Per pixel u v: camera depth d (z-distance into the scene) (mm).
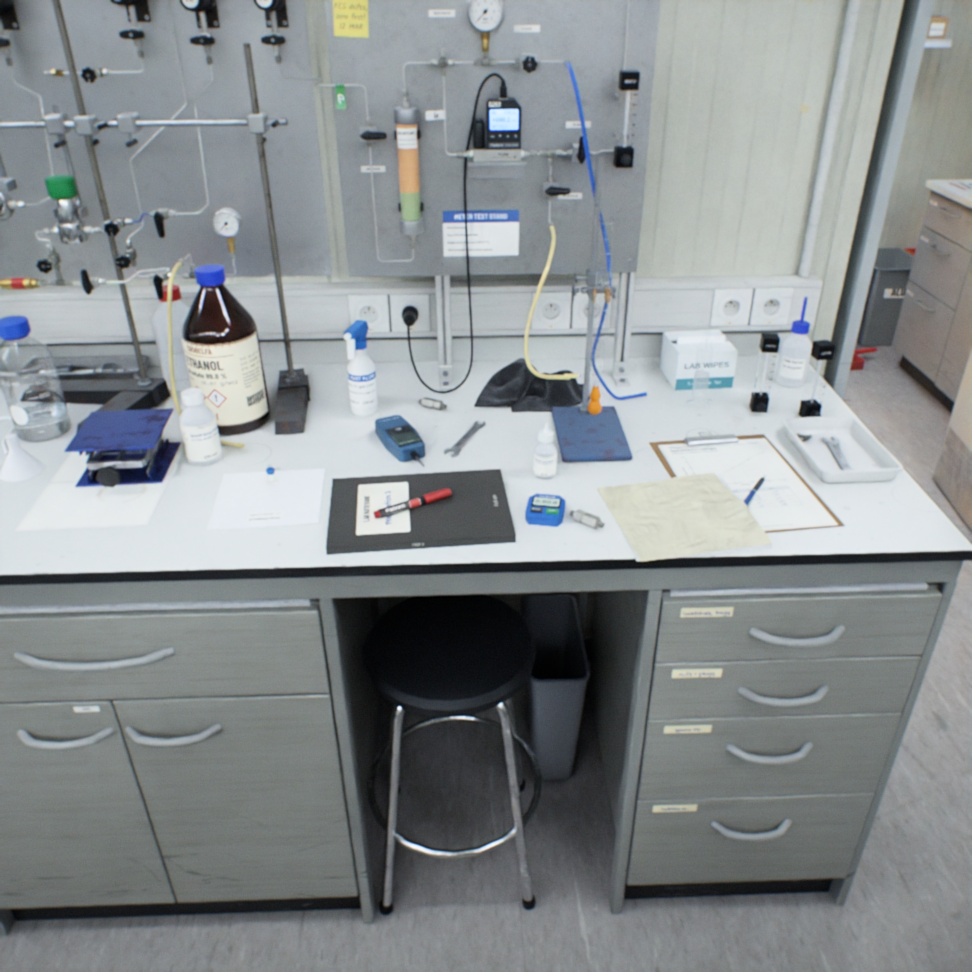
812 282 1871
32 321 1857
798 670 1463
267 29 1628
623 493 1471
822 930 1787
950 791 2085
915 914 1816
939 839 1971
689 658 1440
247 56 1469
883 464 1539
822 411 1741
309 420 1720
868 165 1863
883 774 1616
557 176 1652
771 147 1772
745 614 1394
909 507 1432
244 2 1604
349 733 1513
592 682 2181
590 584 1354
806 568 1352
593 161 1640
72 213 1563
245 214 1804
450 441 1641
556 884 1880
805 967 1721
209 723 1480
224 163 1750
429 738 2238
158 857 1663
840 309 2017
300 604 1376
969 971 1713
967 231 3573
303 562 1310
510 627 1677
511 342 1954
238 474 1534
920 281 3948
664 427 1685
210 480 1521
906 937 1773
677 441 1629
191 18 1615
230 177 1765
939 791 2085
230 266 1860
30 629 1360
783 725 1532
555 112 1593
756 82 1707
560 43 1534
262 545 1349
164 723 1477
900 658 1457
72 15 1605
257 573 1303
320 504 1447
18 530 1388
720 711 1508
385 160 1626
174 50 1641
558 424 1666
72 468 1559
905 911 1822
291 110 1703
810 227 1837
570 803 2062
